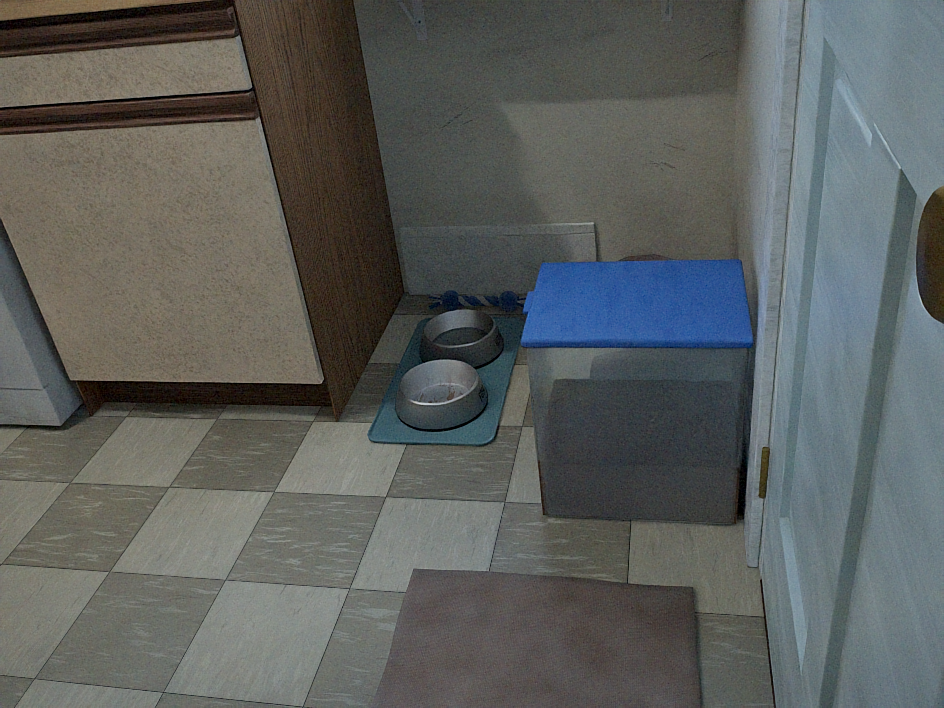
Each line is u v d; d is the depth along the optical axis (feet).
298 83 5.513
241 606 4.823
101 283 5.840
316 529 5.279
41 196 5.553
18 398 6.388
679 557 4.750
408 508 5.342
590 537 4.955
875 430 2.203
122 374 6.252
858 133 2.371
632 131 6.591
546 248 7.198
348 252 6.390
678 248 7.031
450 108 6.765
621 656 4.228
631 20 6.166
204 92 4.953
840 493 2.460
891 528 2.000
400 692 4.190
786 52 3.227
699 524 4.940
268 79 5.101
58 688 4.490
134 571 5.156
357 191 6.568
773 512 4.021
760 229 4.628
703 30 6.111
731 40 6.111
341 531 5.239
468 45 6.478
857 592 2.432
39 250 5.790
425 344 6.626
